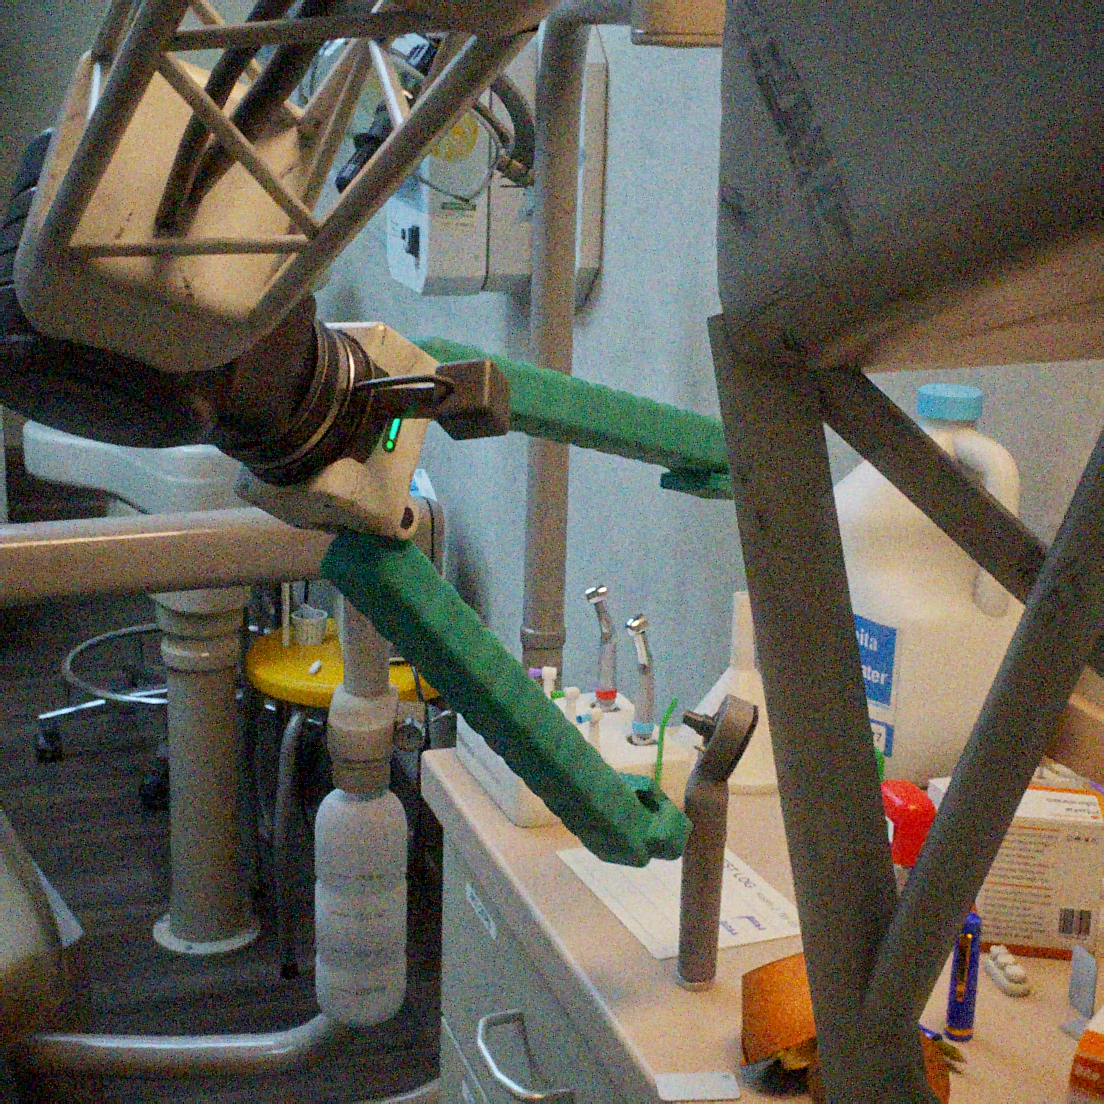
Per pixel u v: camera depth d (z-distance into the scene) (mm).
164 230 568
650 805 941
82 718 3501
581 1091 1078
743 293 198
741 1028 921
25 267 573
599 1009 991
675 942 1057
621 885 1126
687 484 982
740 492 208
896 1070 200
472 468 2790
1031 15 154
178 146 522
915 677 1261
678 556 2041
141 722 3729
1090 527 162
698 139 1923
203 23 544
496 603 2713
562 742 874
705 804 975
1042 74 154
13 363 626
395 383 707
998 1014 993
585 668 2356
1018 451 1394
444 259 2330
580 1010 1020
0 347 621
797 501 205
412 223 2377
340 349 724
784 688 205
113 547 1744
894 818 1096
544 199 1765
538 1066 1156
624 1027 968
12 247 634
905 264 174
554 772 873
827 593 205
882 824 204
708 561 1963
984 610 1266
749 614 1296
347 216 493
